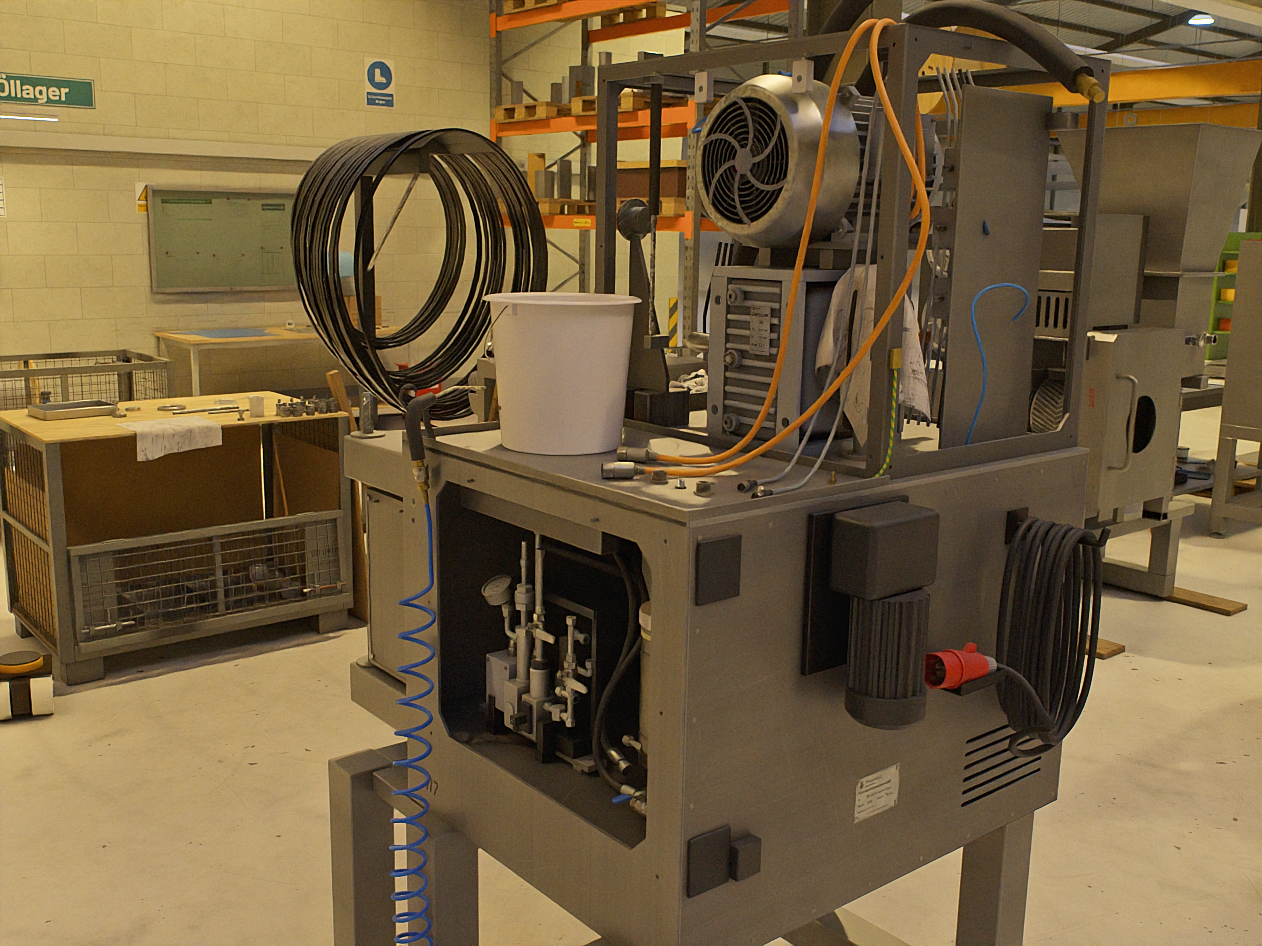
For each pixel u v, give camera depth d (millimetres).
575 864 1959
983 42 1933
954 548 2060
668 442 2265
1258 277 7122
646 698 1953
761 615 1784
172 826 3729
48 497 4652
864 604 1822
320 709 4639
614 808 1973
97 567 4802
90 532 5542
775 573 1788
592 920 1939
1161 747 4429
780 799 1878
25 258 9375
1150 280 5701
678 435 2307
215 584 5586
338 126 10785
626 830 1902
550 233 12378
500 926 3232
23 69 9159
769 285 2131
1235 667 5260
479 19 11487
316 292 6197
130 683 4862
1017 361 2266
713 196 2160
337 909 2586
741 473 1994
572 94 10713
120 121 9646
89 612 4810
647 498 1800
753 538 1747
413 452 2150
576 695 2084
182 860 3534
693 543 1674
